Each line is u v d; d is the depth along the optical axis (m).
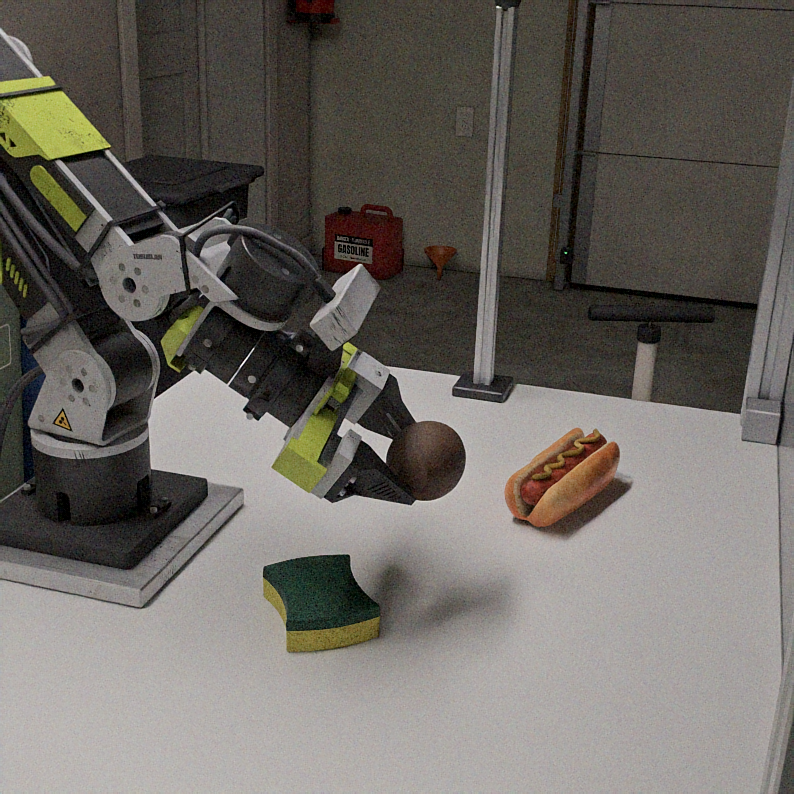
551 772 0.695
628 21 4.003
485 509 1.022
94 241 0.819
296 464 0.762
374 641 0.821
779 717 0.401
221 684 0.767
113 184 0.842
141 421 0.924
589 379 3.453
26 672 0.773
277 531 0.971
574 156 4.165
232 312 0.786
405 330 3.844
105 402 0.860
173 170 2.918
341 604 0.816
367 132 4.514
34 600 0.858
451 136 4.413
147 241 0.792
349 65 4.443
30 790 0.666
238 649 0.806
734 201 4.101
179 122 4.097
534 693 0.769
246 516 0.995
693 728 0.739
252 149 4.201
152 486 0.974
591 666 0.800
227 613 0.849
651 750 0.717
